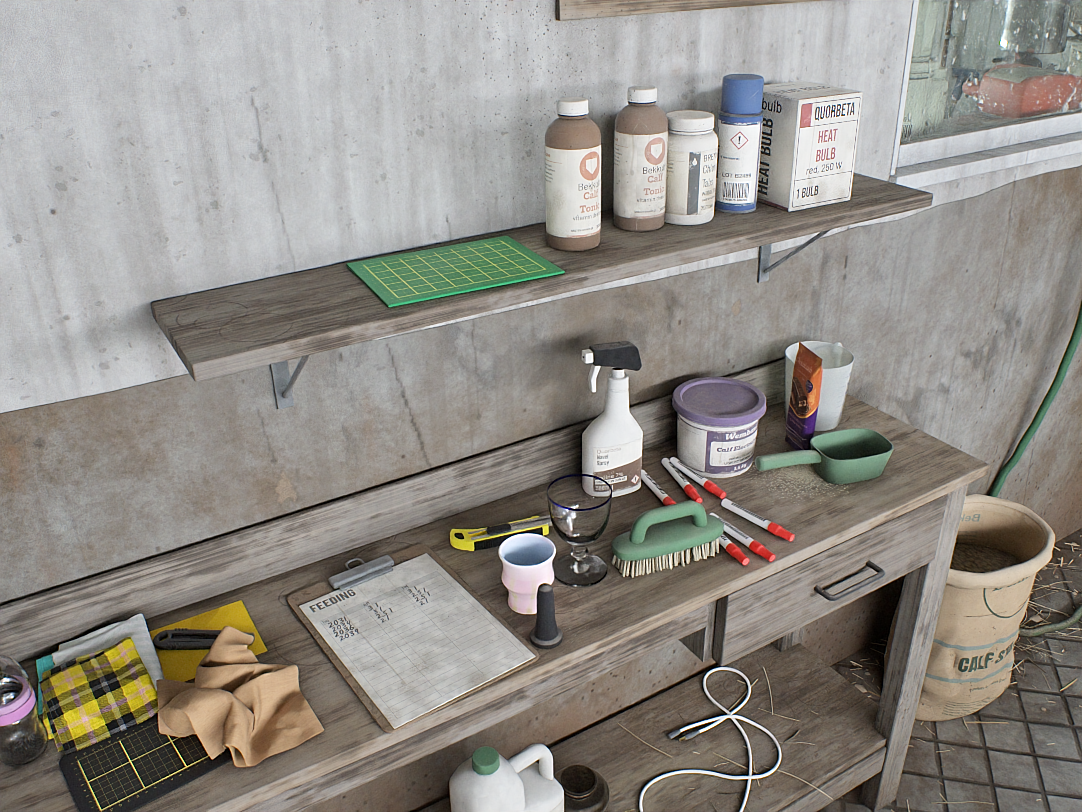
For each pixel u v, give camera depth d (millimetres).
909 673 1841
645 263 1288
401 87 1256
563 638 1283
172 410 1260
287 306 1161
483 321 1464
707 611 1415
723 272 1689
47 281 1120
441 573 1409
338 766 1117
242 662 1200
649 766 1880
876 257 1894
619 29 1393
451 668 1230
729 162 1436
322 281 1238
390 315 1127
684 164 1373
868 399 2064
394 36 1224
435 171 1328
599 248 1330
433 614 1326
